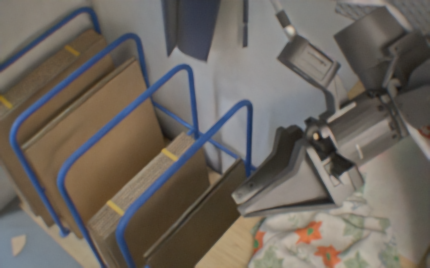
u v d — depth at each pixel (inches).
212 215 57.33
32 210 67.06
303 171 16.84
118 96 61.80
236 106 50.21
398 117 17.08
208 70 58.60
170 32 48.67
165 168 57.19
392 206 34.35
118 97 61.87
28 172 54.98
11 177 60.57
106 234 52.31
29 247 68.14
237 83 56.39
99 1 65.18
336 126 17.28
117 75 60.37
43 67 58.72
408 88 16.29
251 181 19.06
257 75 53.01
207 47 49.88
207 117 65.84
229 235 33.55
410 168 36.20
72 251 65.45
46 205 60.72
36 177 62.05
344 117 17.37
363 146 17.13
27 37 60.71
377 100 17.29
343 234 32.69
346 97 17.90
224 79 57.60
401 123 17.15
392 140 17.41
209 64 57.66
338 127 17.24
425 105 15.27
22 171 59.77
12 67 61.11
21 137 57.57
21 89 56.70
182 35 49.65
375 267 30.98
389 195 34.90
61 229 65.67
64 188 47.91
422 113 15.57
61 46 66.37
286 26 17.22
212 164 73.76
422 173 35.89
